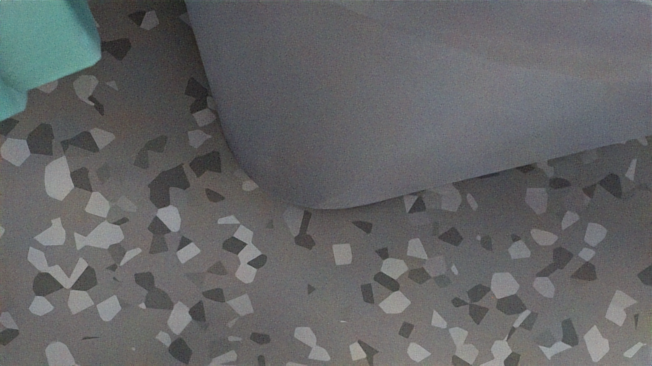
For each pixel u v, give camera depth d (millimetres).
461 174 181
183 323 187
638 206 196
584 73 69
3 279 185
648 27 64
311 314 189
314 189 170
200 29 173
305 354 188
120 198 188
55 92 188
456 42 68
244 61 137
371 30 108
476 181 194
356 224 191
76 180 187
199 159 189
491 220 194
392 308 191
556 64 68
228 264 188
